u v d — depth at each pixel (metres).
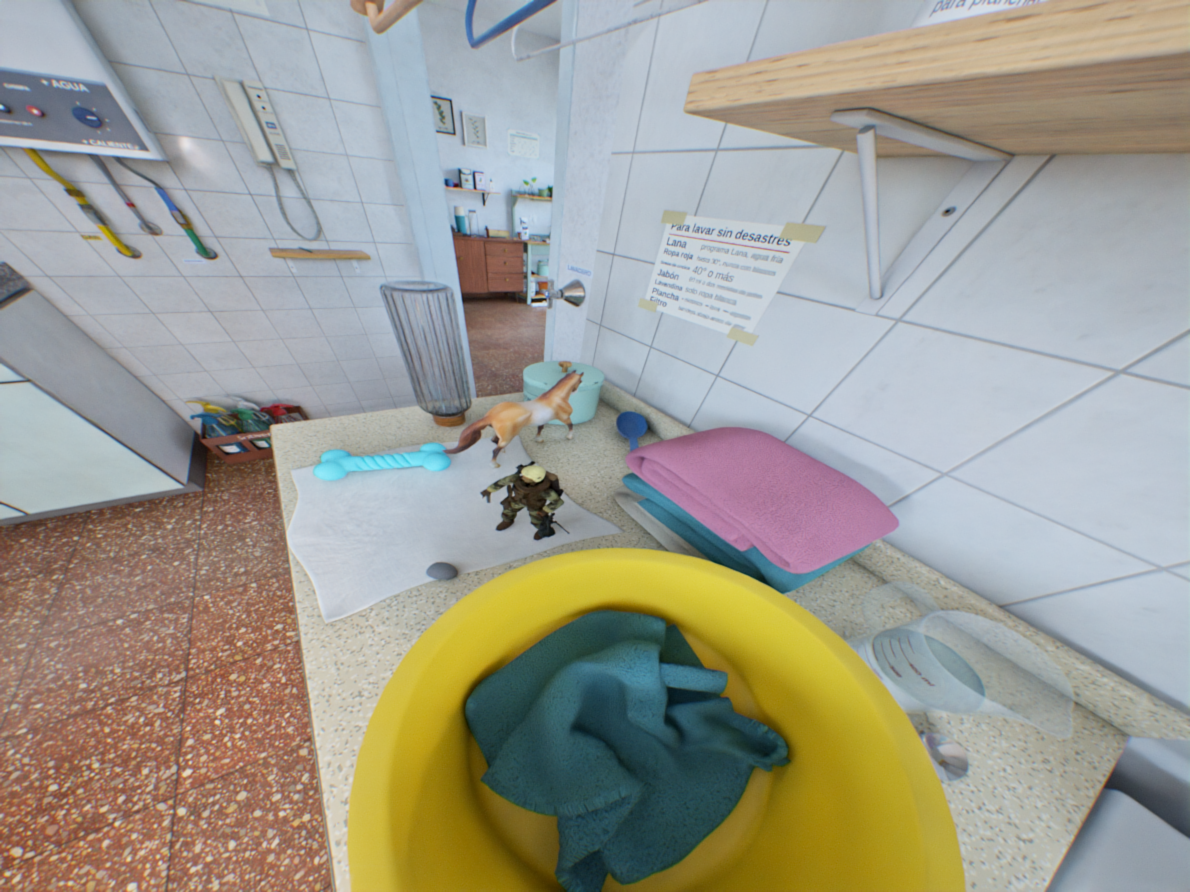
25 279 1.095
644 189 0.497
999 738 0.301
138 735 0.826
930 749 0.288
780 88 0.181
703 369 0.547
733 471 0.368
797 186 0.358
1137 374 0.250
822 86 0.169
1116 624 0.309
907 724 0.222
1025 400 0.297
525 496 0.350
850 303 0.364
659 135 0.448
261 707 0.887
